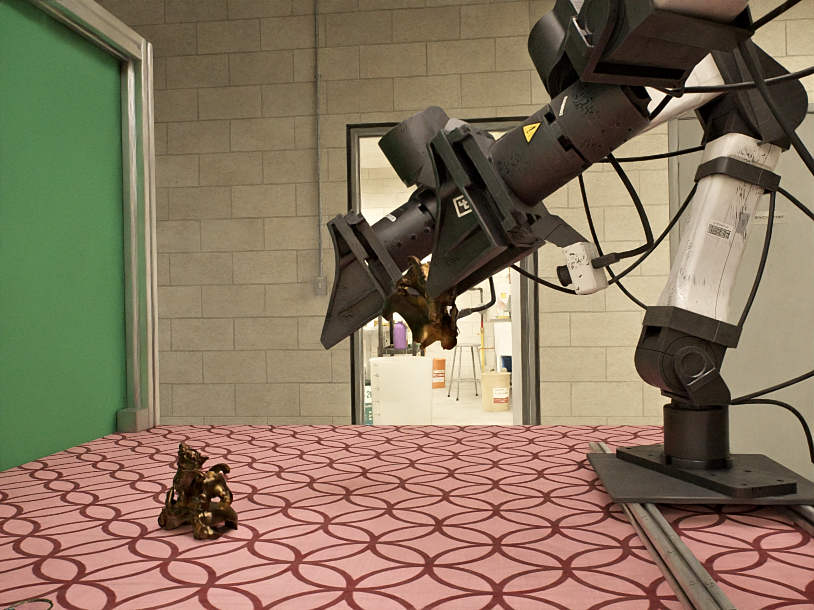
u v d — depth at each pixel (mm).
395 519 706
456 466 931
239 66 4585
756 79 443
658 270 4302
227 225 4602
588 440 1090
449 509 738
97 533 679
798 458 4232
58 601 522
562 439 1101
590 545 621
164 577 565
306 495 802
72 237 1115
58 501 795
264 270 4576
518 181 552
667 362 726
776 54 4218
